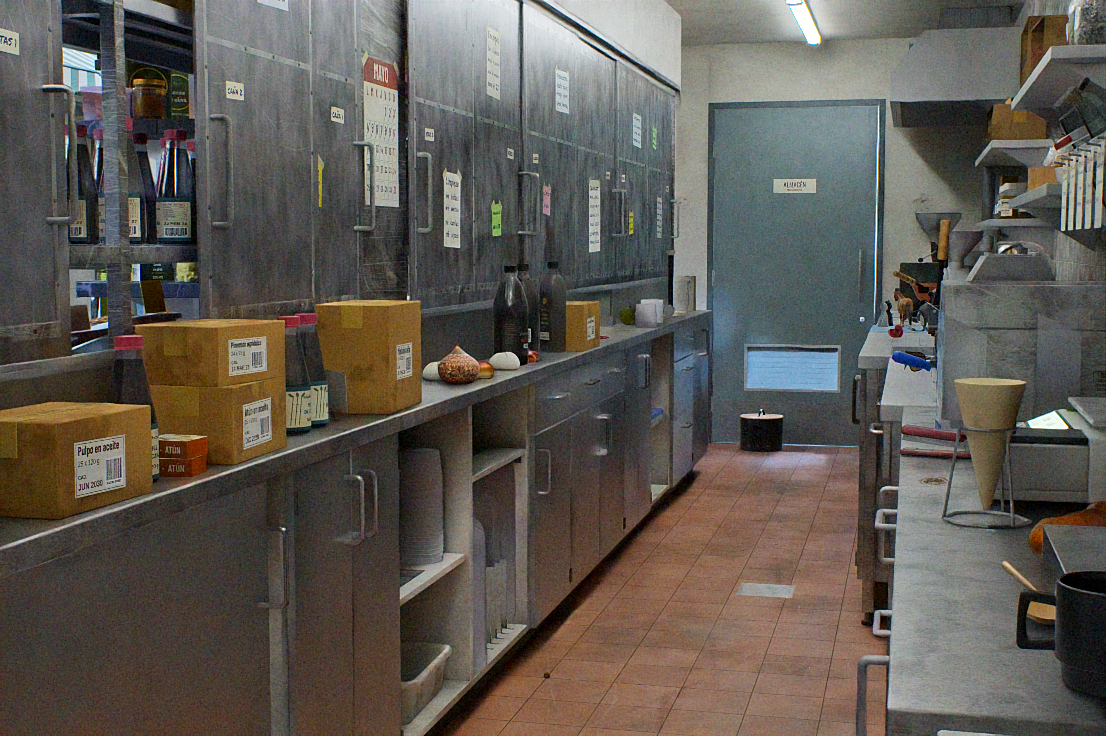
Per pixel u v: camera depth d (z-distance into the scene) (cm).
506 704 403.3
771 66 901.5
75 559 200.4
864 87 889.5
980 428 189.5
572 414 485.5
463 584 382.2
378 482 308.5
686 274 925.4
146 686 224.1
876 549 487.7
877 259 896.1
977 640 135.3
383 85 368.1
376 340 312.2
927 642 134.6
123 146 248.0
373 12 360.6
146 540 223.1
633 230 692.0
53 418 197.6
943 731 110.1
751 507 704.4
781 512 691.3
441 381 389.1
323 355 314.7
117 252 247.4
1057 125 438.3
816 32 837.1
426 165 395.9
